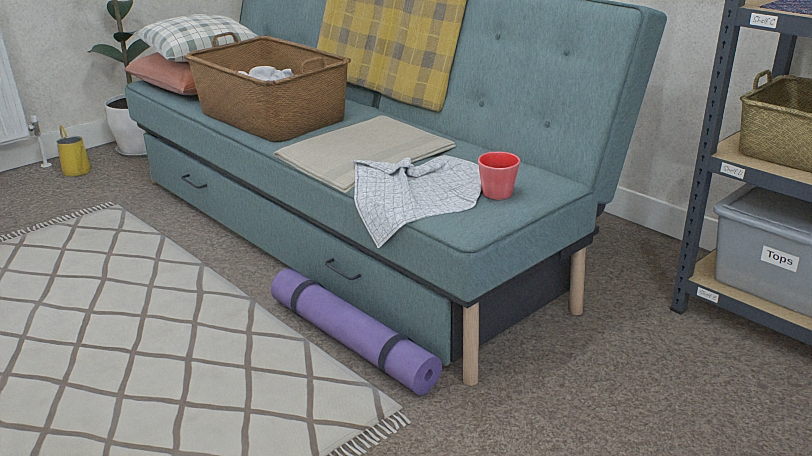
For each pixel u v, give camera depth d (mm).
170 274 2485
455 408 1909
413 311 2014
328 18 2722
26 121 3265
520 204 1947
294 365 2061
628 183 2738
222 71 2363
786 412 1883
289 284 2246
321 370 2040
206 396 1958
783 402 1914
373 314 2165
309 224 2276
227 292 2384
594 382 1989
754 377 1999
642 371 2025
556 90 2097
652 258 2535
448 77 2364
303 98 2338
